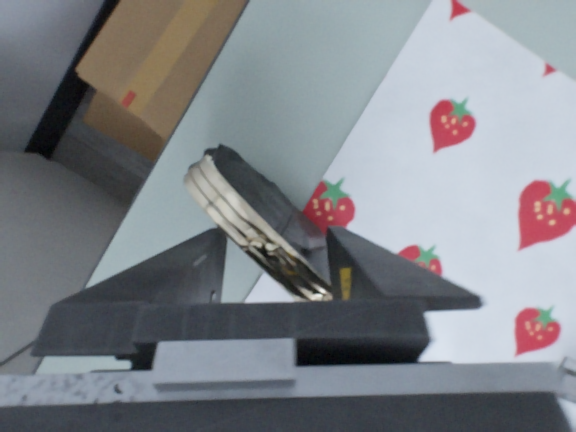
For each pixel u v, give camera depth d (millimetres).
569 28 220
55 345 65
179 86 729
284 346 61
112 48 718
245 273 234
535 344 242
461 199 230
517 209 230
